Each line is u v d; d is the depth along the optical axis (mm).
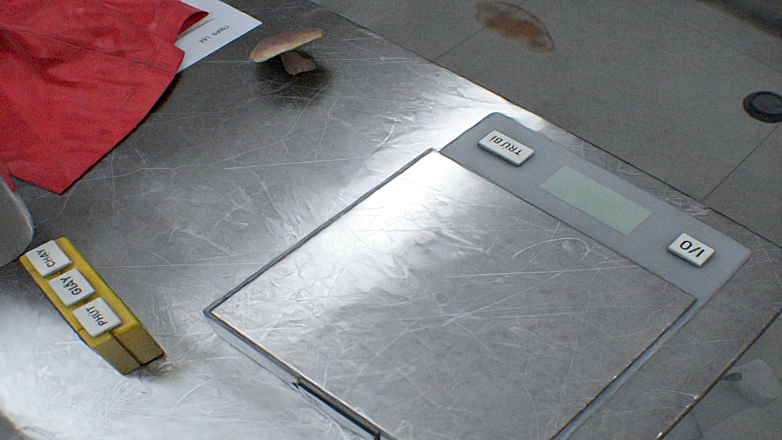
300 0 682
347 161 589
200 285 535
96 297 463
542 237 500
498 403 442
